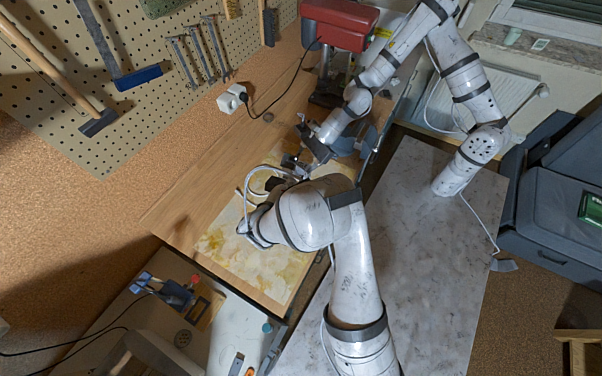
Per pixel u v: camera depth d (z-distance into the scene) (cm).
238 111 111.4
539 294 161.4
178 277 95.6
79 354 82.3
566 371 139.7
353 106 74.2
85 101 51.7
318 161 84.0
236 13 83.1
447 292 76.7
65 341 80.7
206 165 103.9
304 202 28.1
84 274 76.5
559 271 161.6
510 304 158.1
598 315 155.0
